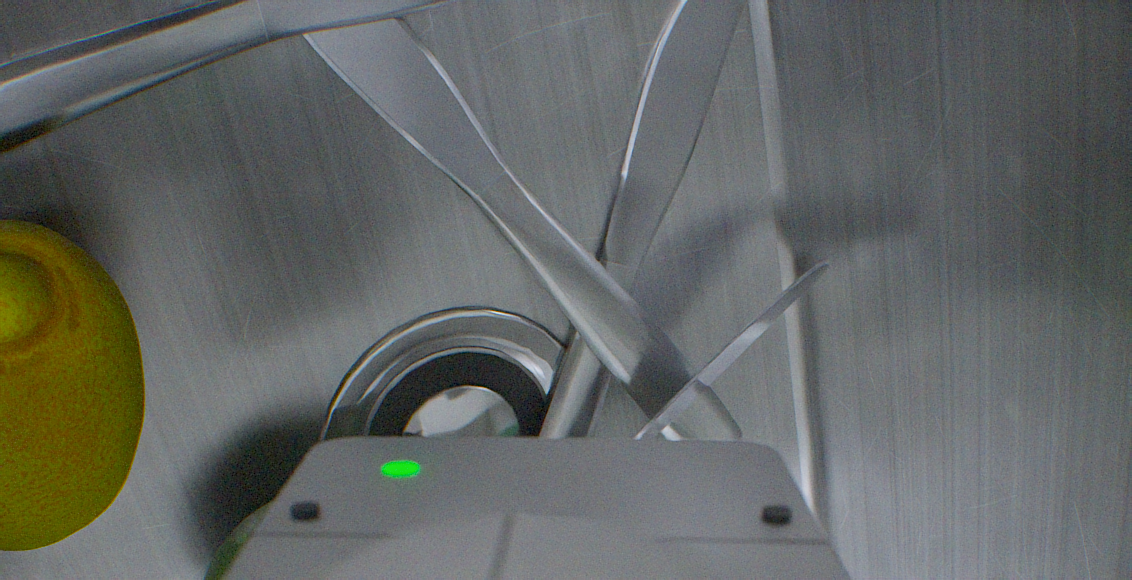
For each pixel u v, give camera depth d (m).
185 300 0.318
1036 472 0.336
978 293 0.324
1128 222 0.262
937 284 0.339
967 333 0.336
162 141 0.292
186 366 0.328
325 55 0.296
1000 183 0.295
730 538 0.162
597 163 0.353
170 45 0.273
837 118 0.344
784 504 0.175
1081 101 0.257
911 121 0.315
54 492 0.252
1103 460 0.307
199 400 0.336
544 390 0.387
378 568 0.100
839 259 0.378
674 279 0.386
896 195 0.336
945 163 0.311
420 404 0.367
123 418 0.261
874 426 0.405
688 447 0.201
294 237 0.323
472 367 0.371
